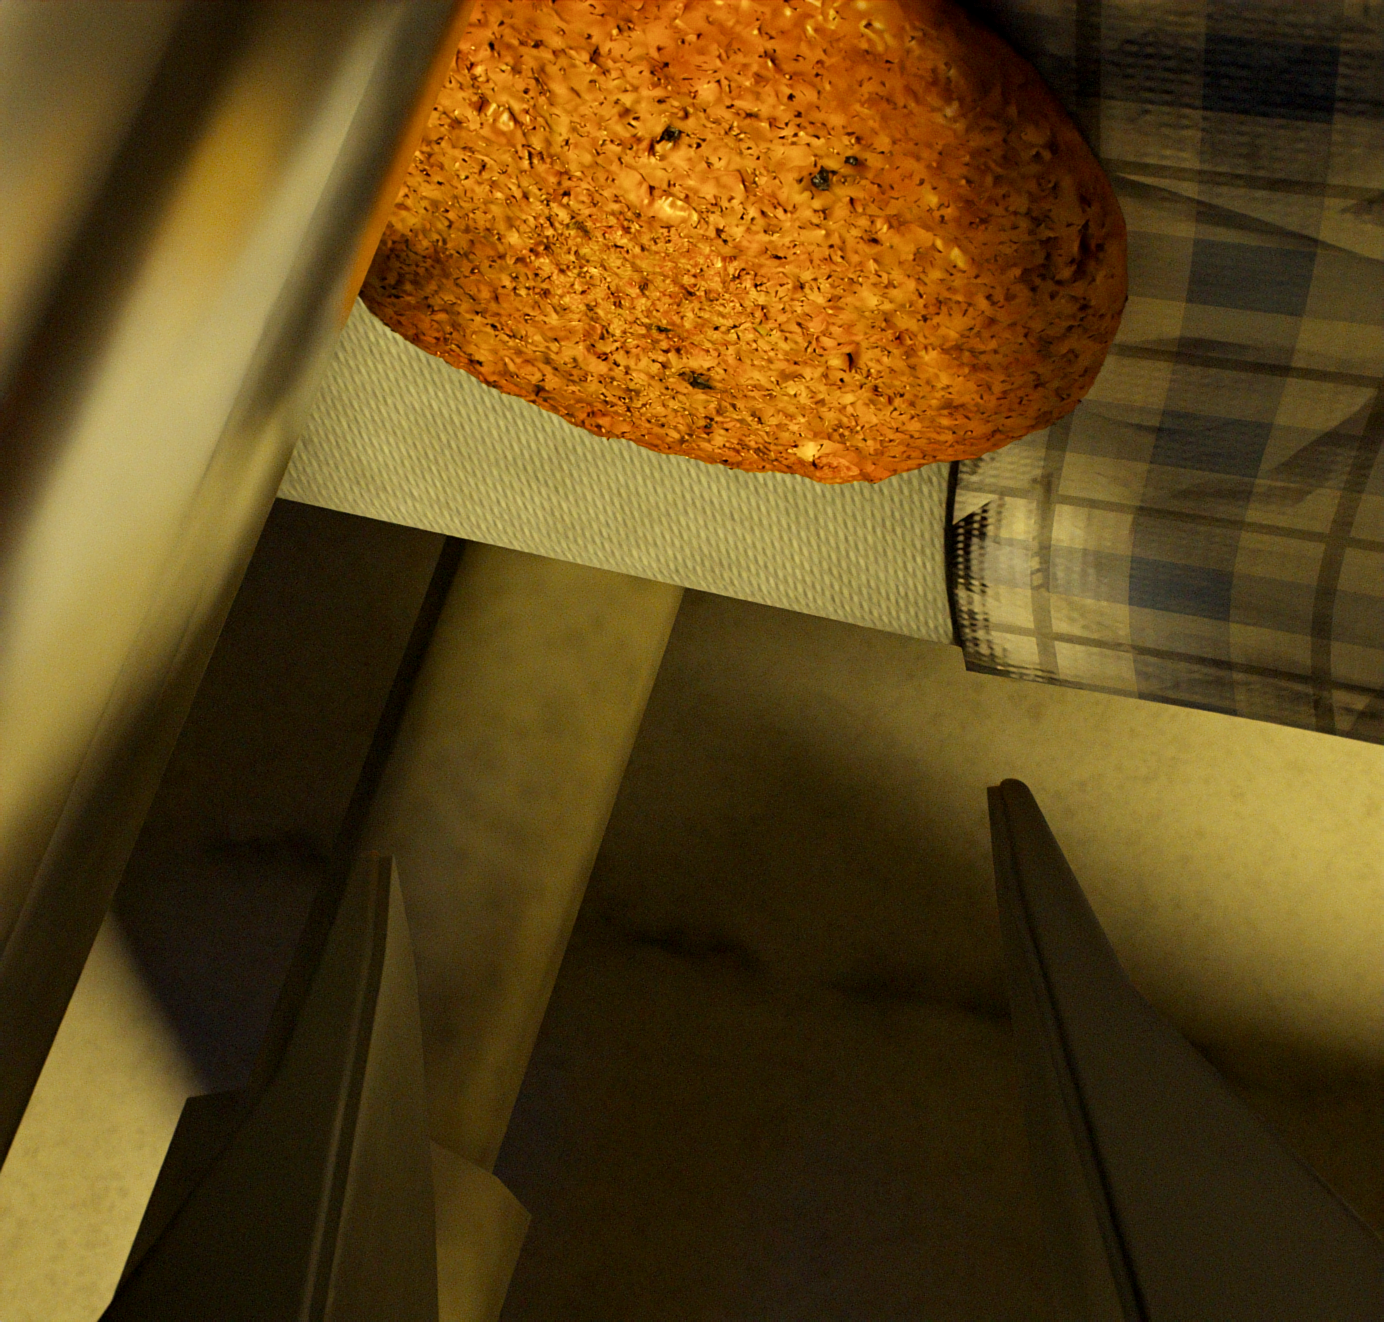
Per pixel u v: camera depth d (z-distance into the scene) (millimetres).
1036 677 472
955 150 357
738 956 713
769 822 726
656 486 460
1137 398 408
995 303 375
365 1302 259
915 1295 679
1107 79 360
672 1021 708
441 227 390
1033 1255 681
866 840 722
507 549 573
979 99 354
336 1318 249
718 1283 683
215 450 144
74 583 134
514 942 549
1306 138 359
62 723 135
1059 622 458
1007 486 433
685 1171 694
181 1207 255
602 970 714
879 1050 702
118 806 143
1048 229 367
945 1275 680
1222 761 724
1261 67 351
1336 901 709
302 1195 255
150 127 135
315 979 276
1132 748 727
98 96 133
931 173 360
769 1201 690
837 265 374
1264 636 446
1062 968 266
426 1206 287
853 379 393
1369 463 407
